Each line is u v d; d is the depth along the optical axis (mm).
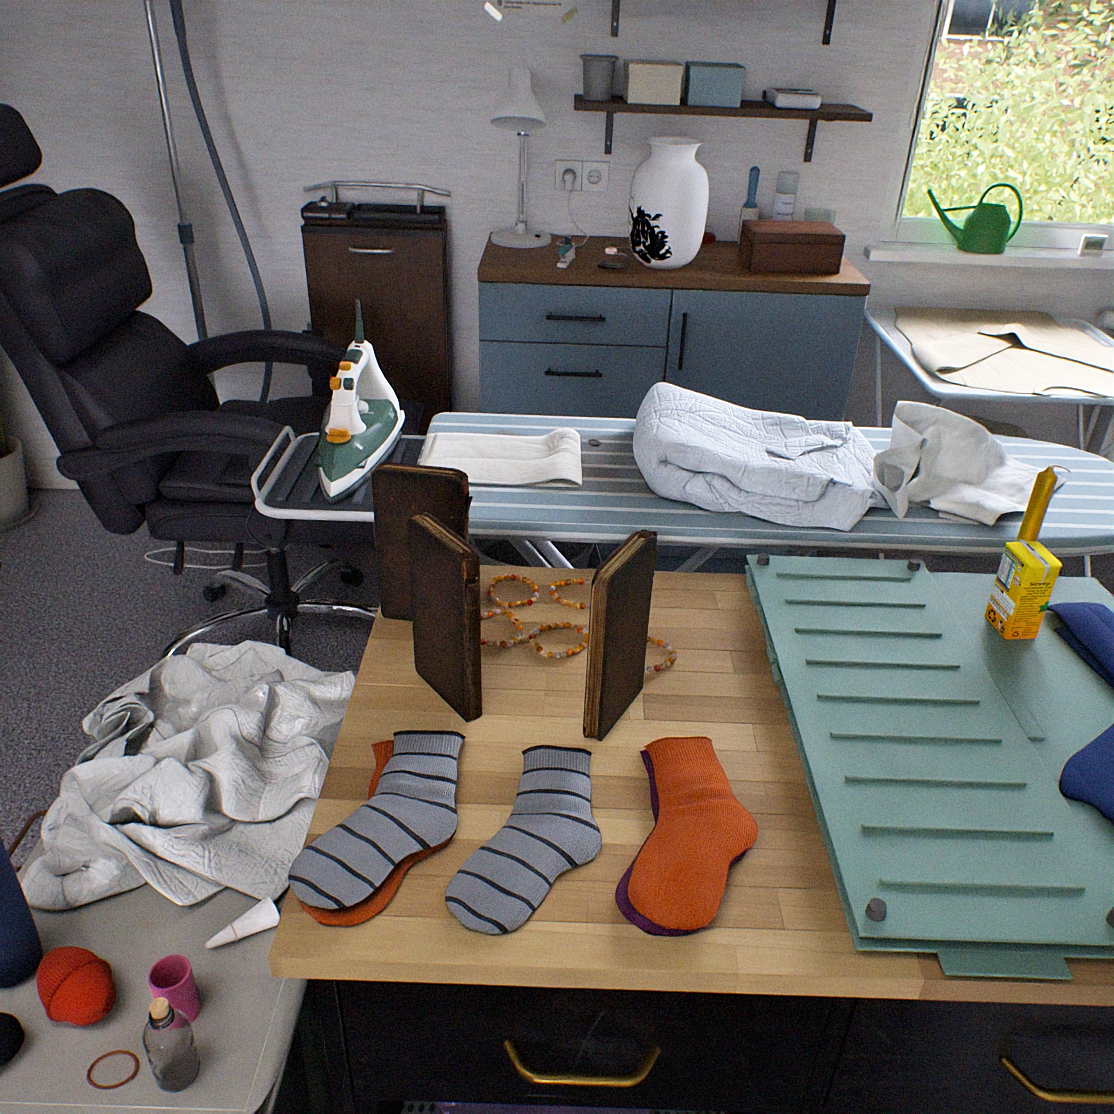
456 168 2701
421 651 1030
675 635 1137
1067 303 2871
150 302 2912
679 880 801
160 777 1070
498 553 2602
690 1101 876
